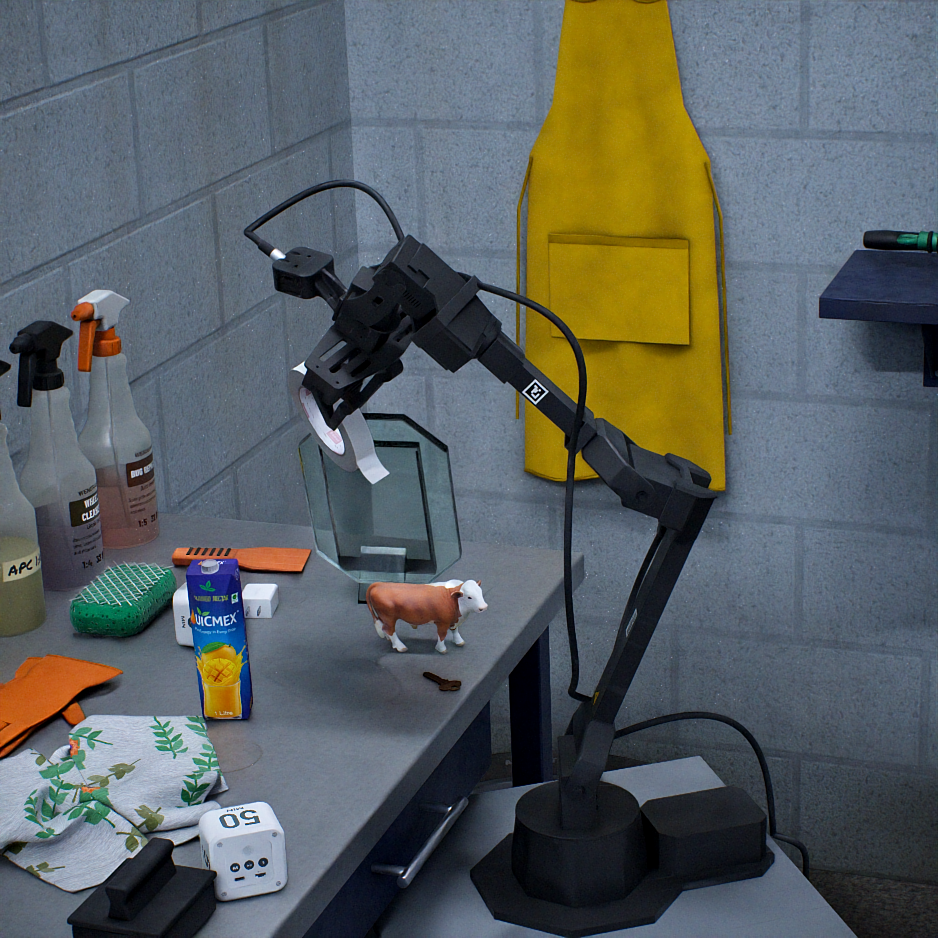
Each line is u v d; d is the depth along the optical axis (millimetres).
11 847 1918
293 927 1813
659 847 2173
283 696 2203
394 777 2027
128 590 2378
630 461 2040
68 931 1791
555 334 3384
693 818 2193
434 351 1974
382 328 2020
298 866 1878
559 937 2093
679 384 3359
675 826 2179
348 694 2201
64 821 1904
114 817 1902
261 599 2384
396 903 2164
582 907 2126
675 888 2153
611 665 2113
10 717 2149
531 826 2133
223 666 2127
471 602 2250
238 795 2005
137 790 1939
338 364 2046
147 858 1763
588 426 2003
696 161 3224
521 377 1996
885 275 3087
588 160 3290
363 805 1978
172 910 1743
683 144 3221
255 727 2138
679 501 2006
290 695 2204
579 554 2536
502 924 2119
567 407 2006
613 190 3280
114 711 2184
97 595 2369
